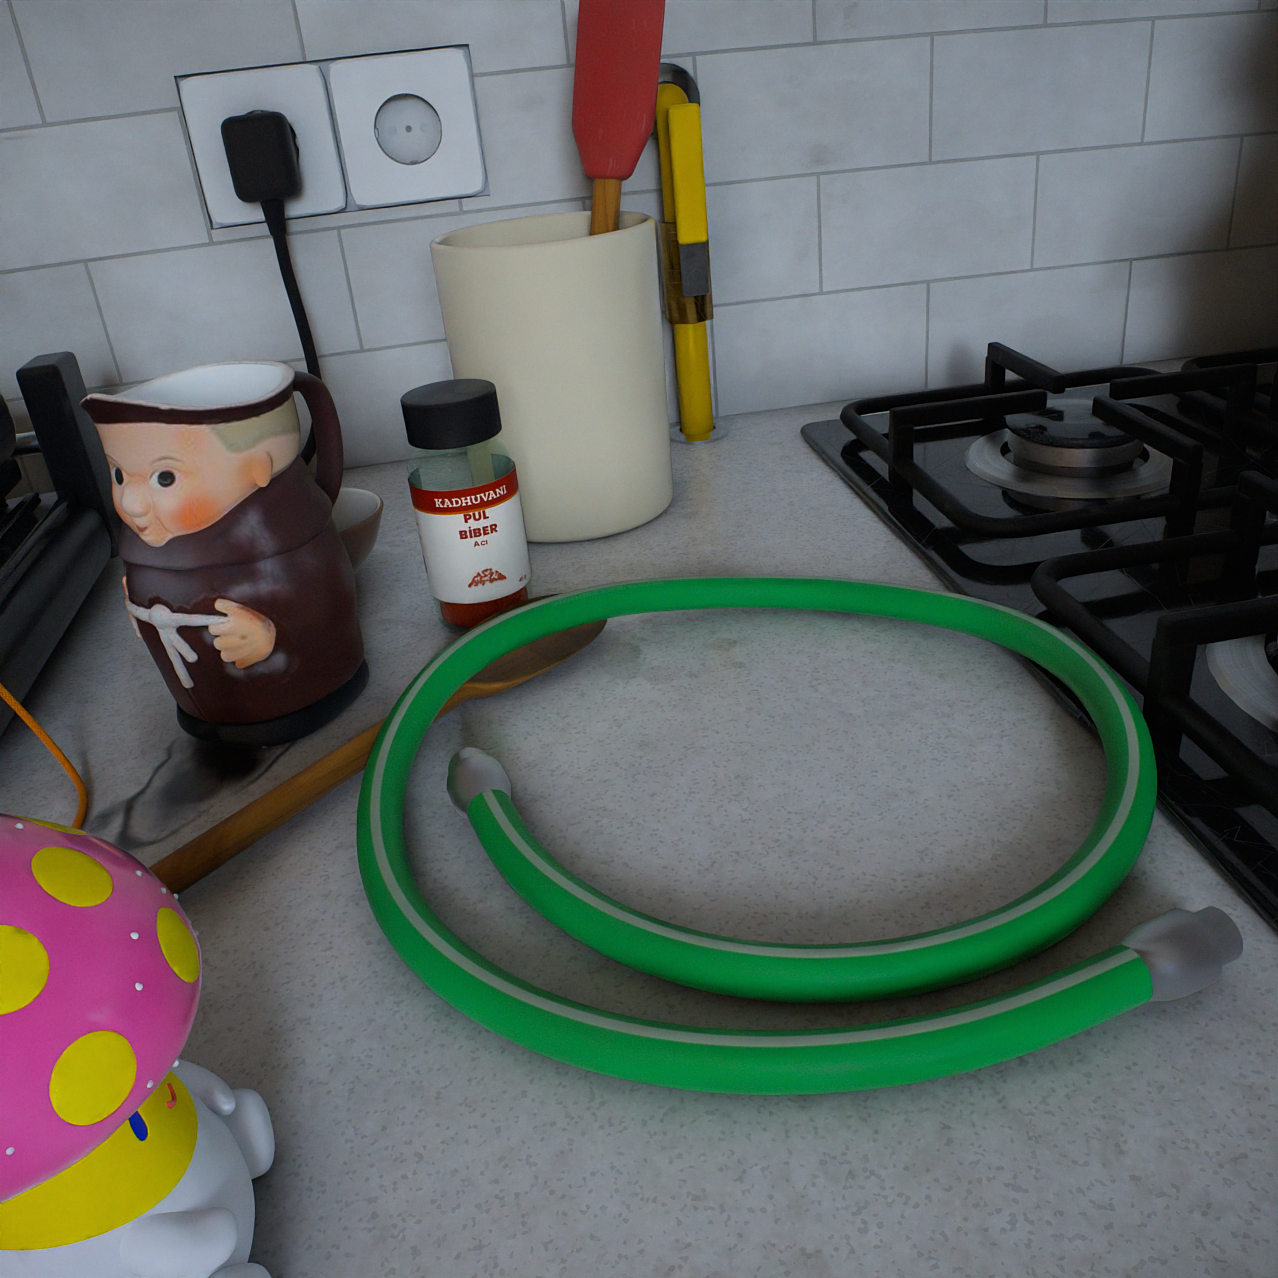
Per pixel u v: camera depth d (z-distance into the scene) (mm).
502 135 638
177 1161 206
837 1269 219
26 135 594
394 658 473
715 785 372
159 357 660
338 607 410
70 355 549
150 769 410
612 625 483
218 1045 286
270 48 597
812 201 686
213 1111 233
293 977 307
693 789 371
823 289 713
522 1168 247
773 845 342
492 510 462
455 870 344
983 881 318
